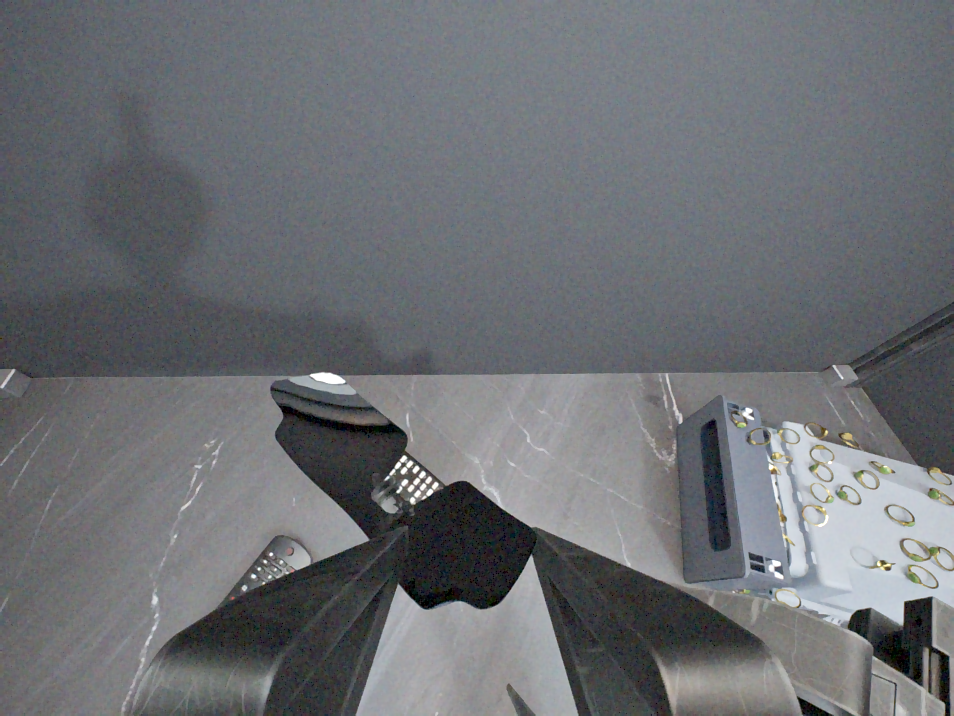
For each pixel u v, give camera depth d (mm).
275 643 60
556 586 104
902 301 476
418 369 529
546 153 286
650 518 463
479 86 246
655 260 387
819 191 332
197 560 391
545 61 237
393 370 527
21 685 327
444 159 285
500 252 364
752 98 264
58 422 454
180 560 390
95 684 332
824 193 334
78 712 322
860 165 314
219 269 357
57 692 327
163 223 313
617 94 256
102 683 333
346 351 481
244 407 489
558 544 111
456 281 392
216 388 500
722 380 595
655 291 427
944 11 231
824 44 240
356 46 225
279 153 273
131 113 245
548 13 218
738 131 283
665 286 421
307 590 78
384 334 458
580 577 87
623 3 217
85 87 232
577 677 89
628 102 261
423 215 324
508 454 490
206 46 220
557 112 263
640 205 331
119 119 248
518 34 225
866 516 383
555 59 237
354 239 339
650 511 468
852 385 605
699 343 525
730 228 359
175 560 389
